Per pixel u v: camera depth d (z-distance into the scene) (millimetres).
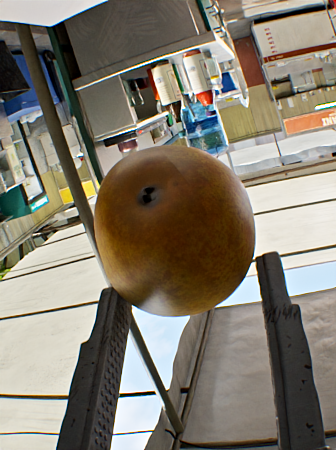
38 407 2194
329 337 1976
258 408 1687
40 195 5969
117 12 1163
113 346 159
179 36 1153
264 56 5776
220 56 1721
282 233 3546
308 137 7759
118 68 1210
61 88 3716
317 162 5079
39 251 6204
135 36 1184
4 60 2643
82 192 1275
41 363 2711
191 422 1735
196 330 2398
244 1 4055
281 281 152
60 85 3706
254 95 8294
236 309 2575
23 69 3159
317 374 1756
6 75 2621
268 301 146
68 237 6316
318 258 2907
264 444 1441
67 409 133
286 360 120
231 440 1557
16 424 2052
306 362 117
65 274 4542
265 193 4841
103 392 138
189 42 1127
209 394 1882
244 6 4369
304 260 2952
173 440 1658
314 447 91
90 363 149
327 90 7818
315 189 4445
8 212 5785
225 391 1867
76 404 133
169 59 1265
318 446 90
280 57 5716
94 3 395
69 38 1233
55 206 7397
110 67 1214
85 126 1315
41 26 2765
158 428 1568
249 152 8065
